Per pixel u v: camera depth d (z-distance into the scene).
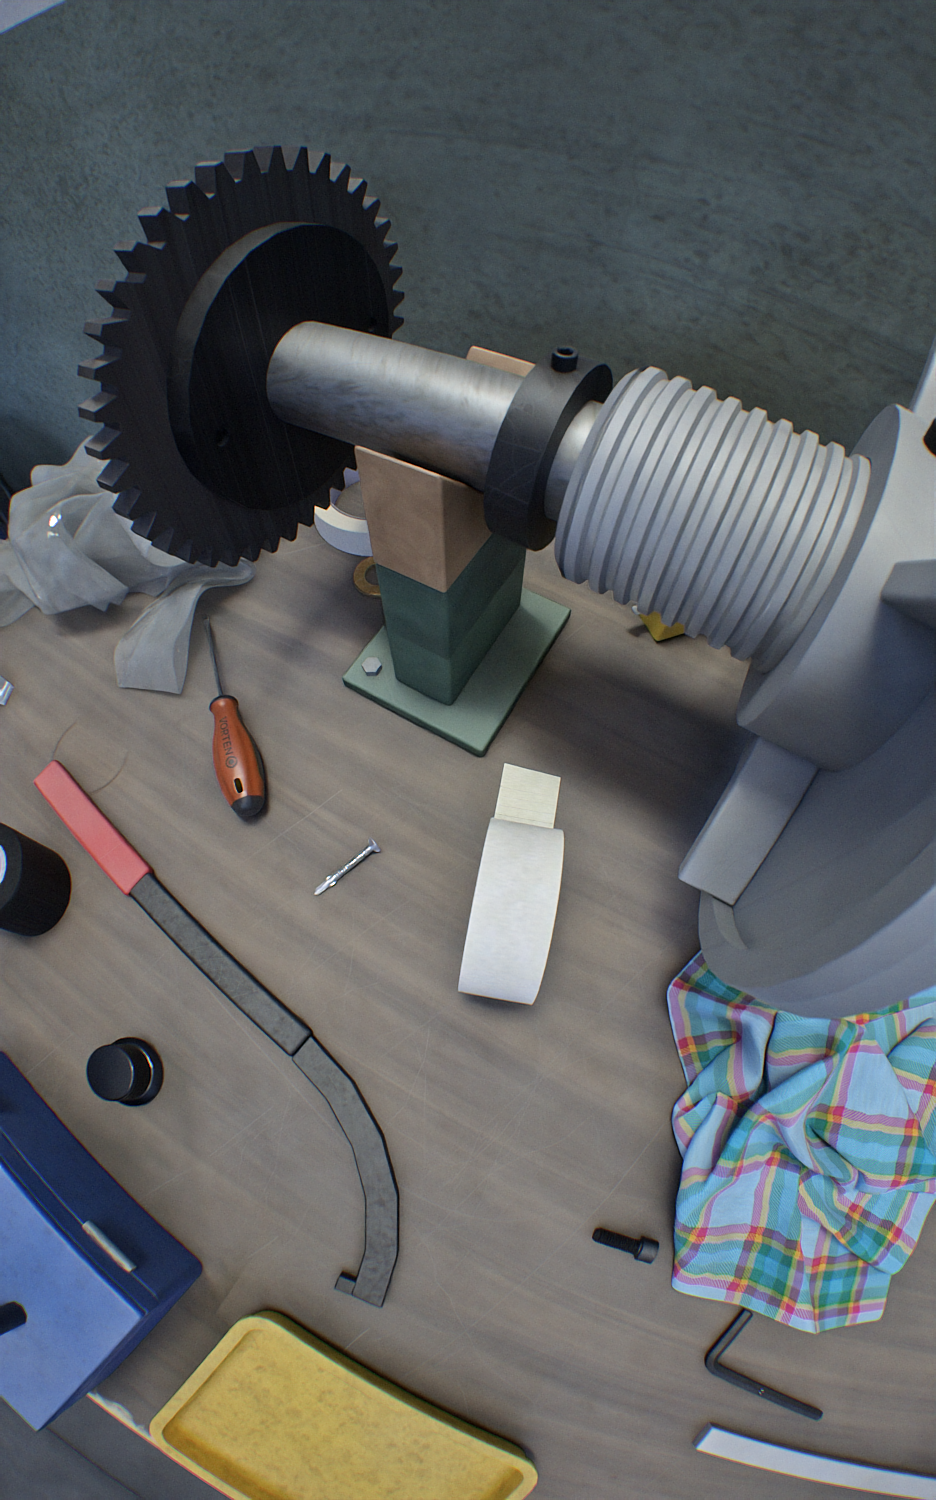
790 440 0.184
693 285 0.300
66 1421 0.618
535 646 0.390
